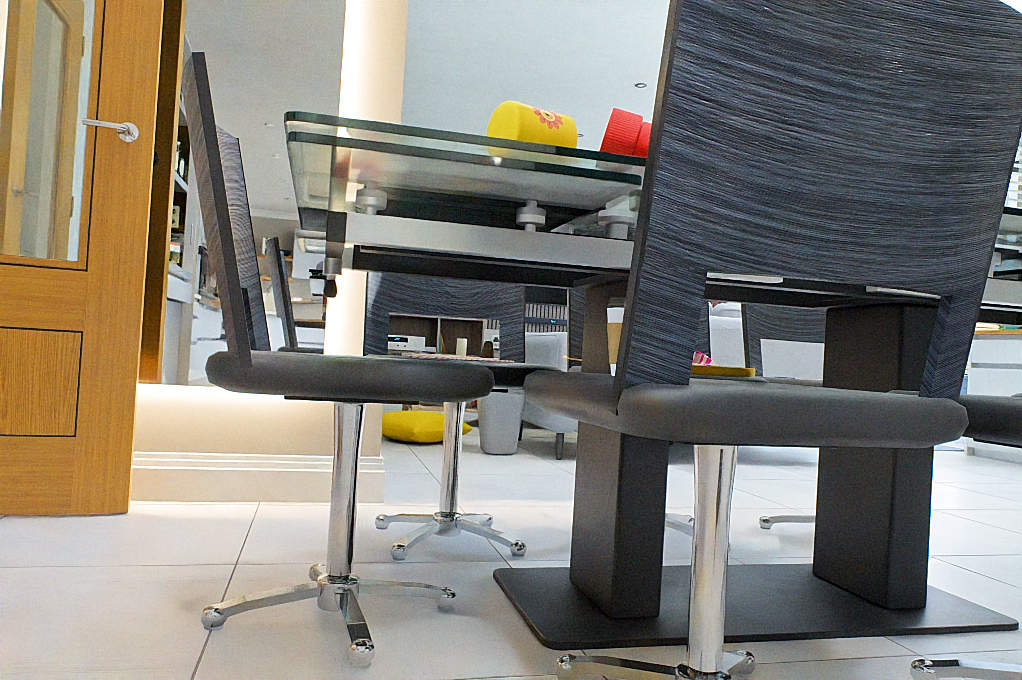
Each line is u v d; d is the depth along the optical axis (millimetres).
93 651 1113
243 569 1551
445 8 4250
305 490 2234
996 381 4658
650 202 746
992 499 3082
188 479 2152
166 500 2137
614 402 790
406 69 5215
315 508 2164
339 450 1297
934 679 1156
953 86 768
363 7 2295
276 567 1578
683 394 749
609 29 4395
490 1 4133
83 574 1459
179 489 2146
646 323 768
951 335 865
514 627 1313
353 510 1306
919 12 734
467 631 1281
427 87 5548
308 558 1658
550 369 1727
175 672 1059
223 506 2119
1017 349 4531
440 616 1345
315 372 1084
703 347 2278
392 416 3776
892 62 737
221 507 2105
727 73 720
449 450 1859
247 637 1199
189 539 1755
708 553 982
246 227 1467
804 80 724
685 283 759
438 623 1310
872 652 1295
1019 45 806
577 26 4380
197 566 1553
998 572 1896
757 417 765
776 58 718
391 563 1658
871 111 743
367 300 2008
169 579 1460
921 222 792
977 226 841
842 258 770
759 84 722
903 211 780
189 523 1904
